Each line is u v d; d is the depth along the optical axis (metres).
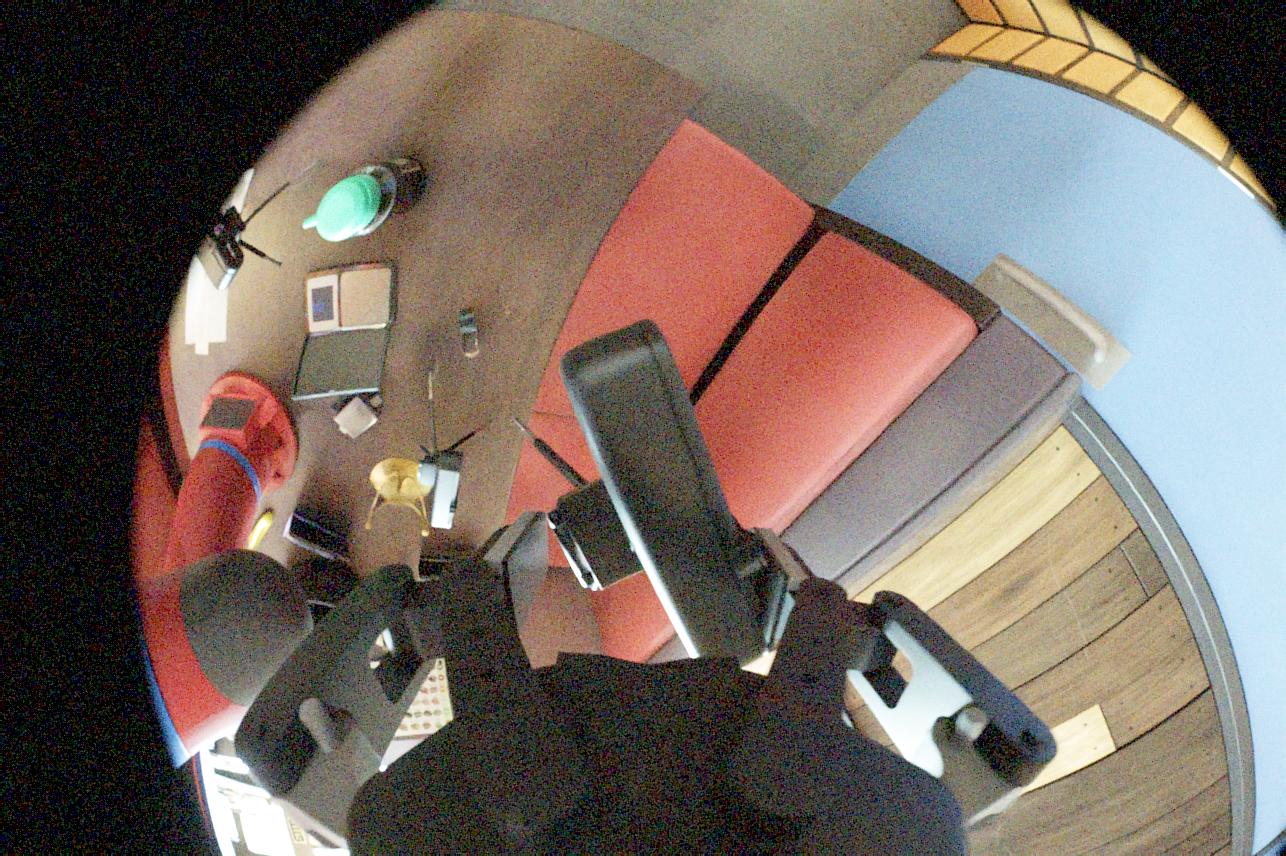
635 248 0.527
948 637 0.076
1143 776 0.272
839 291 0.533
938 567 0.592
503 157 0.169
